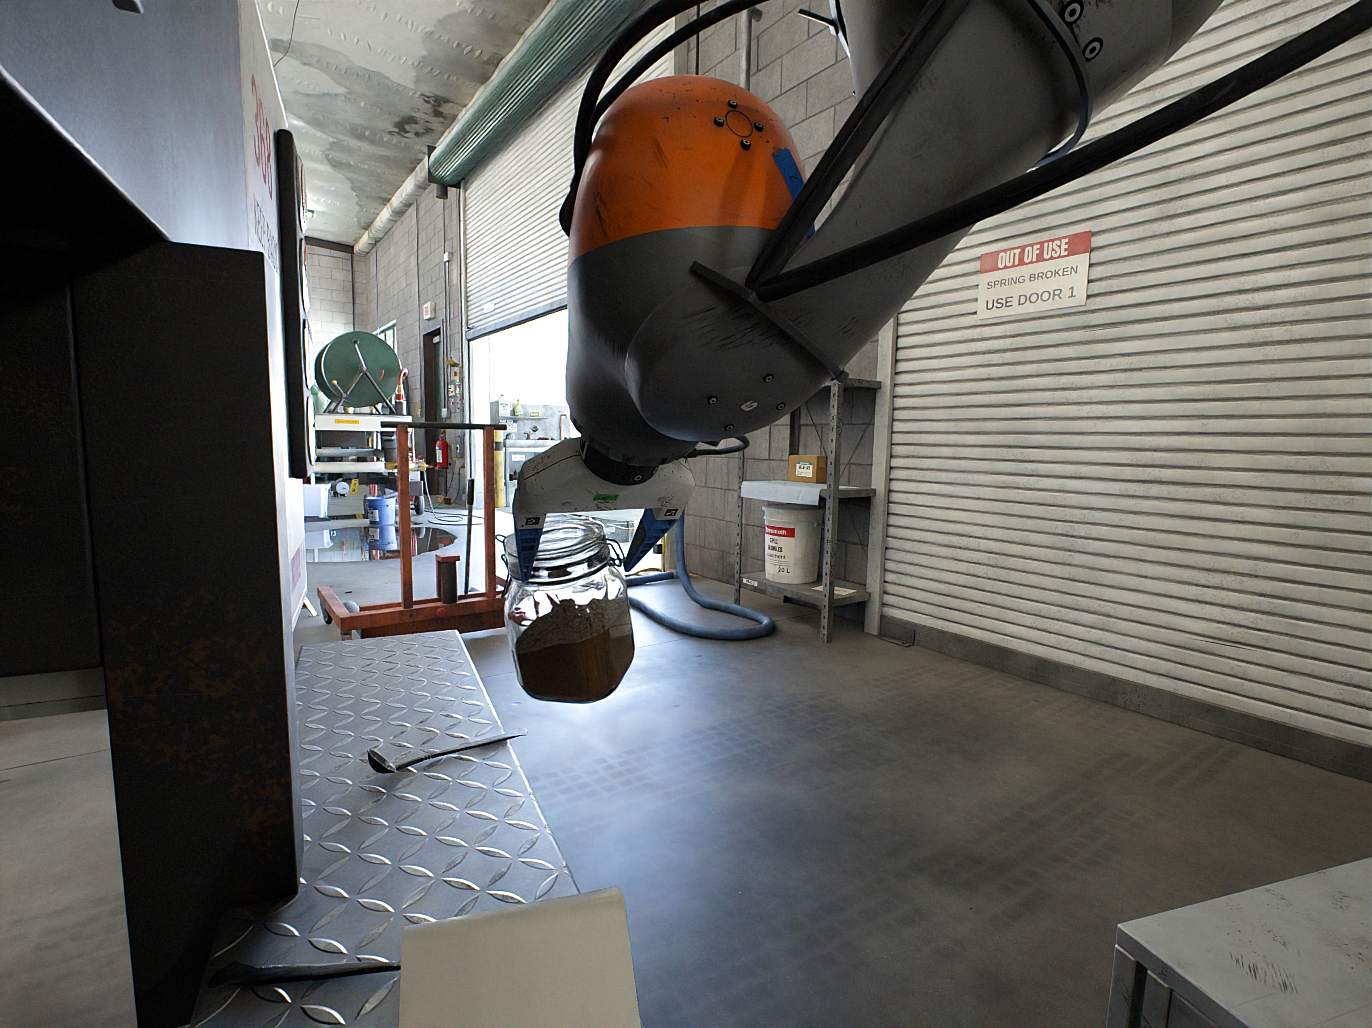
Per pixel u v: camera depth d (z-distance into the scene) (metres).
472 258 7.650
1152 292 2.215
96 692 0.689
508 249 6.788
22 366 0.390
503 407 8.903
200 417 0.425
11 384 0.389
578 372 0.386
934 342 2.891
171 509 0.424
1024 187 0.200
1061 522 2.506
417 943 0.252
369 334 4.670
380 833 0.557
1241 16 1.984
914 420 3.006
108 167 0.310
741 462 3.451
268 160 0.875
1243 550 2.051
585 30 4.718
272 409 0.446
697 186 0.292
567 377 0.406
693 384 0.304
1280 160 1.931
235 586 0.444
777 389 0.314
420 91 6.915
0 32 0.216
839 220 0.268
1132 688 2.305
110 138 0.313
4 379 0.387
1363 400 1.819
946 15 0.231
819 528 3.373
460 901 0.478
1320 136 1.856
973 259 2.732
